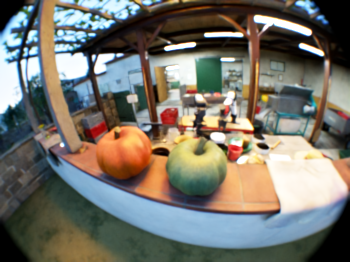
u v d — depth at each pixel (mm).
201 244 691
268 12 835
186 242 756
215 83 5543
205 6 1177
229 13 1143
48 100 507
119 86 7578
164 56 5752
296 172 300
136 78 6906
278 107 1753
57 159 912
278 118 1782
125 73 6964
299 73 3415
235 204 294
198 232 521
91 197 1013
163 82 6308
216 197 335
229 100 978
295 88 1397
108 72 7313
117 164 365
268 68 4172
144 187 414
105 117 3119
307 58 2590
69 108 8896
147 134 3023
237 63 8792
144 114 4698
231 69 9269
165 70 11368
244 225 360
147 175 472
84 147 736
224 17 1201
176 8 1305
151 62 6131
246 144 857
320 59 1728
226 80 9926
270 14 839
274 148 796
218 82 5460
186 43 3881
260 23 1473
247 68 4636
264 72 4359
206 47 4816
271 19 890
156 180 443
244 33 1225
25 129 5846
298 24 652
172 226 571
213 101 2135
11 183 741
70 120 654
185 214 427
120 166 369
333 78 1318
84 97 8125
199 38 3580
